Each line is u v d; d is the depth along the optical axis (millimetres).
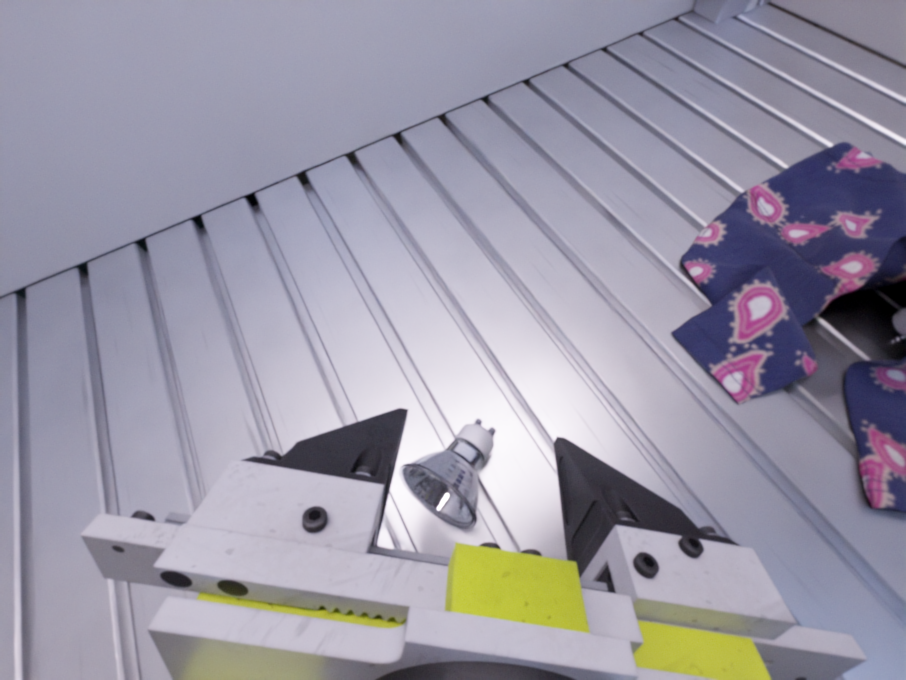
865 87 378
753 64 414
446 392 268
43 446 271
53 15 235
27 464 274
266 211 361
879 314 271
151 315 317
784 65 402
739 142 364
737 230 302
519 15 368
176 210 352
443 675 74
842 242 269
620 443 244
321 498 105
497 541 235
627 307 288
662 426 247
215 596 89
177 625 76
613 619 92
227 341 299
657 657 96
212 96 302
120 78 270
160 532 100
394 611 88
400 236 351
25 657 219
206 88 297
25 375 308
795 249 293
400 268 319
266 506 100
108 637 217
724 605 101
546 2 371
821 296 261
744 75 400
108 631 218
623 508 132
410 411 264
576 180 352
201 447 263
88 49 252
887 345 260
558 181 351
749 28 436
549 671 75
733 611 100
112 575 105
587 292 296
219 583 85
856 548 211
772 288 259
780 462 233
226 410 274
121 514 247
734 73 402
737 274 280
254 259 335
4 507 254
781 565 210
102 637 217
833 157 310
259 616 80
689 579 105
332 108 351
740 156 348
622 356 270
